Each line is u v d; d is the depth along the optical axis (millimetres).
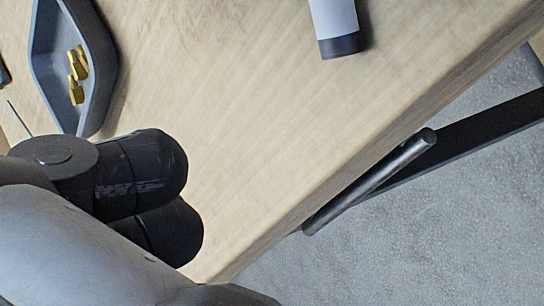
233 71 388
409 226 1693
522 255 1448
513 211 1433
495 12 244
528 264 1442
